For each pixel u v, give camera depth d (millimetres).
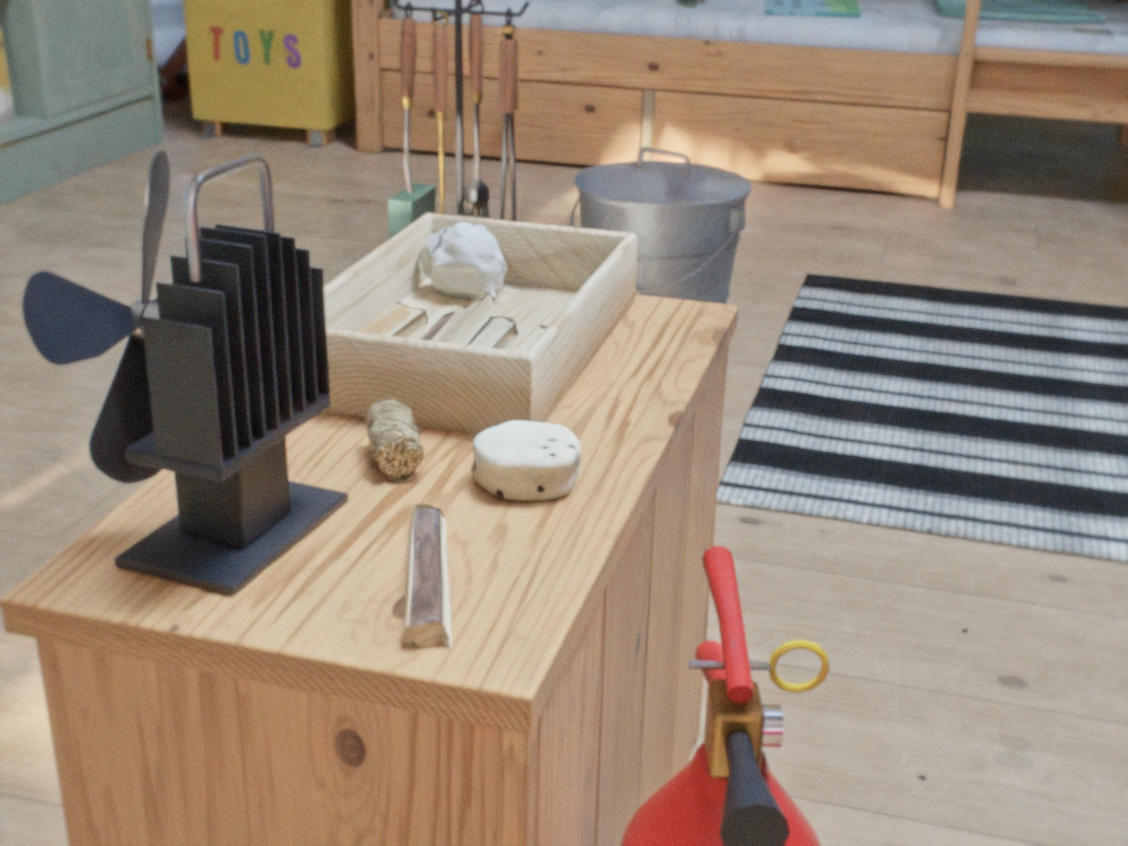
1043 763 1192
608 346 978
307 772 657
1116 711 1264
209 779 676
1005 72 2760
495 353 814
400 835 656
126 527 723
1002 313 2247
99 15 2952
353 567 690
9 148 2731
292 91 3202
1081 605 1431
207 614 648
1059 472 1710
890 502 1623
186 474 650
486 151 3131
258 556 687
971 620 1401
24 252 2455
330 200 2811
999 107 2789
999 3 3094
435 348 823
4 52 2736
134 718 674
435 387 833
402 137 3175
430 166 3088
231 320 637
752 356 2061
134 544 695
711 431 1040
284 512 722
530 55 3014
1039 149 3362
